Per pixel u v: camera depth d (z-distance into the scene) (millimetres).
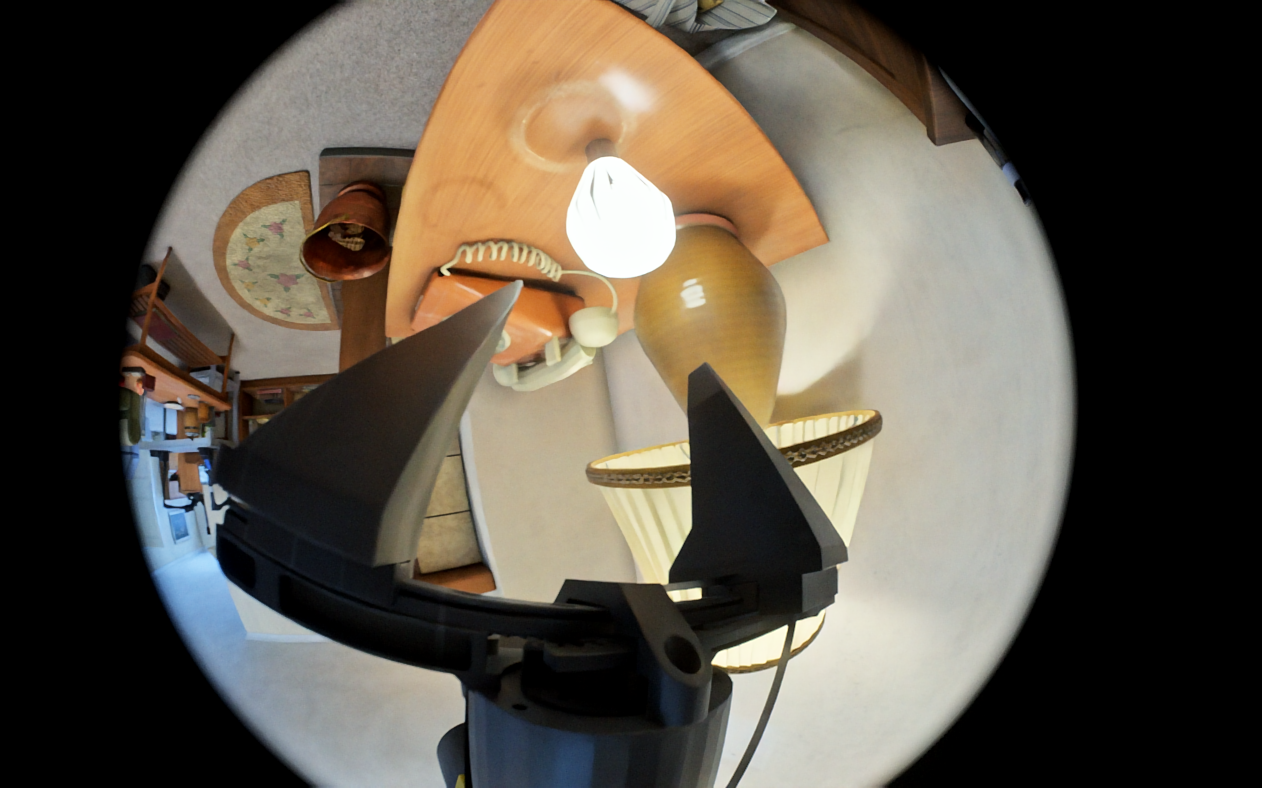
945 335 179
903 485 233
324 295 953
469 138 127
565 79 97
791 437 331
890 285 233
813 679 271
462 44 240
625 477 184
